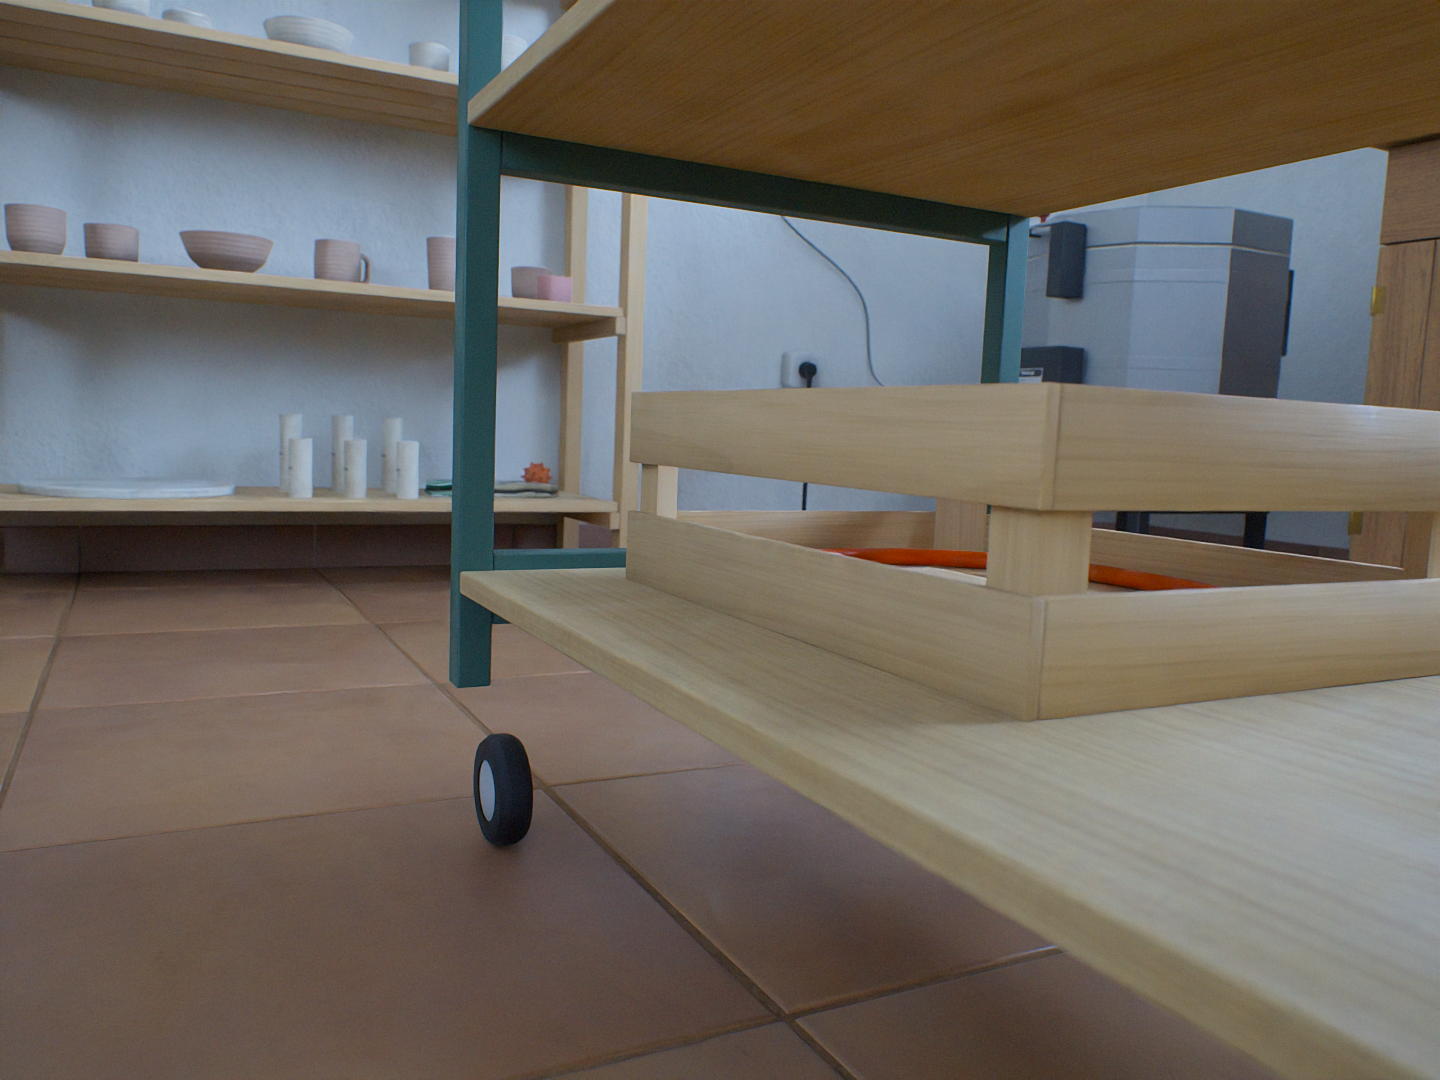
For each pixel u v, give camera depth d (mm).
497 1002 589
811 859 802
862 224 917
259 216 2075
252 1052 534
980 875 297
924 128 710
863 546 861
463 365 767
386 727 1095
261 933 655
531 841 815
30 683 1207
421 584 2028
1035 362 2283
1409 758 399
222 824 827
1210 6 495
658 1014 583
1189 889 272
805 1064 542
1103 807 331
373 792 906
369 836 812
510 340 2321
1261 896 270
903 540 878
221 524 2104
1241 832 315
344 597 1867
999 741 399
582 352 2337
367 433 2209
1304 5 489
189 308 2039
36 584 1855
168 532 2056
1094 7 501
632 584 751
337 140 2123
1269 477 476
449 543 2299
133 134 1967
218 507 1765
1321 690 506
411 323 2224
